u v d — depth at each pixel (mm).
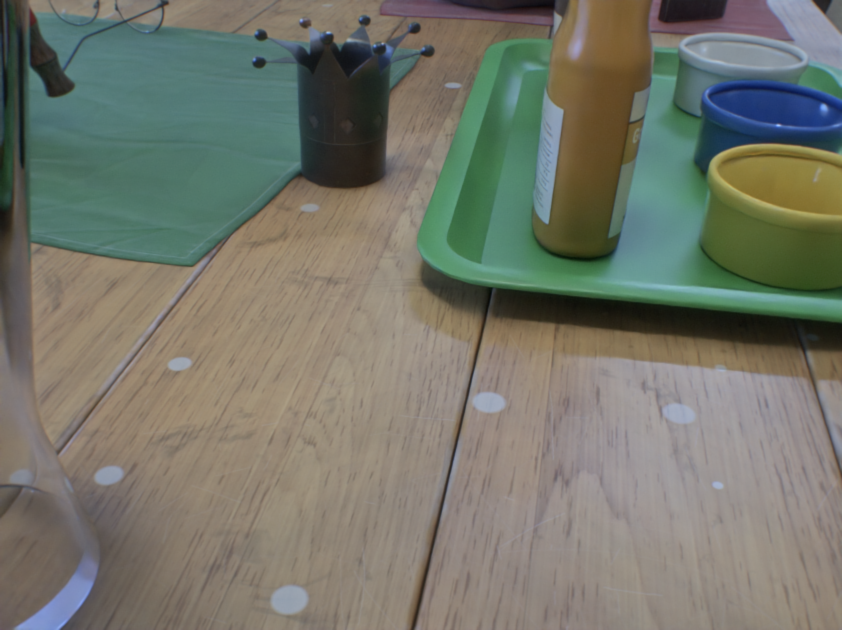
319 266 424
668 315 394
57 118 585
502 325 384
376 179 507
